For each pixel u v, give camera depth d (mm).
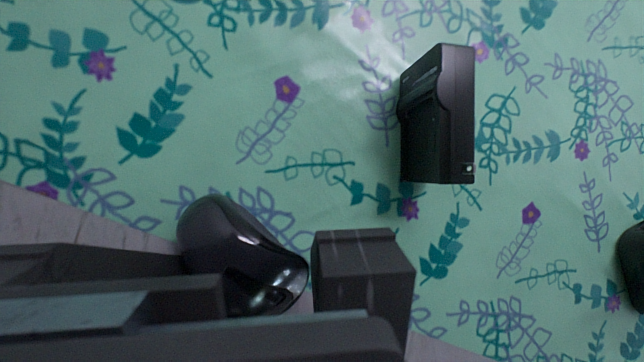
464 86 138
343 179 176
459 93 138
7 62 140
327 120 174
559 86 211
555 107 211
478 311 197
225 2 161
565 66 212
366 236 72
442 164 137
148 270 107
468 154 139
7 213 141
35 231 143
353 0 177
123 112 151
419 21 187
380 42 181
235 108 163
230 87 162
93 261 79
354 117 178
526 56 204
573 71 214
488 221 198
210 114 160
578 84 215
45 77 143
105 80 149
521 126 204
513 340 203
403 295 62
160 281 52
